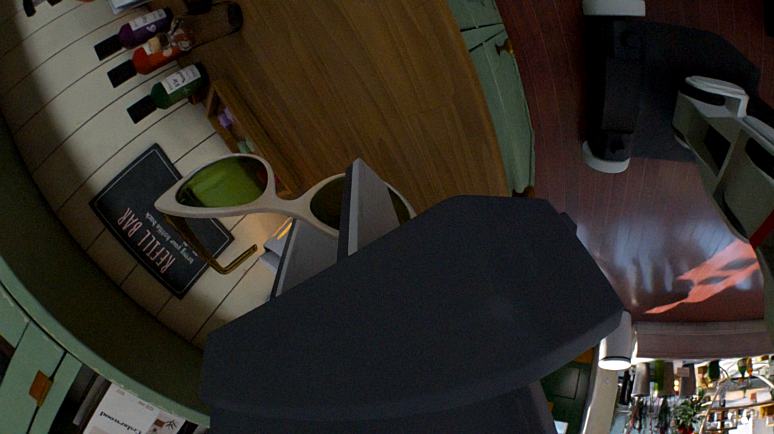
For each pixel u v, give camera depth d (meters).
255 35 0.180
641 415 0.644
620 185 0.724
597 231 0.936
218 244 0.378
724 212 0.147
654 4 0.247
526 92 0.747
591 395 1.214
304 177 0.334
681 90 0.249
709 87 0.168
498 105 0.274
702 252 0.528
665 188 0.573
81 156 0.176
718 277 0.473
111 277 0.217
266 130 0.297
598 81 0.463
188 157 0.337
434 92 0.150
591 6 0.338
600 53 0.399
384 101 0.176
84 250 0.182
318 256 0.088
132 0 0.079
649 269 0.826
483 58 0.241
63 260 0.119
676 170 0.500
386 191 0.100
